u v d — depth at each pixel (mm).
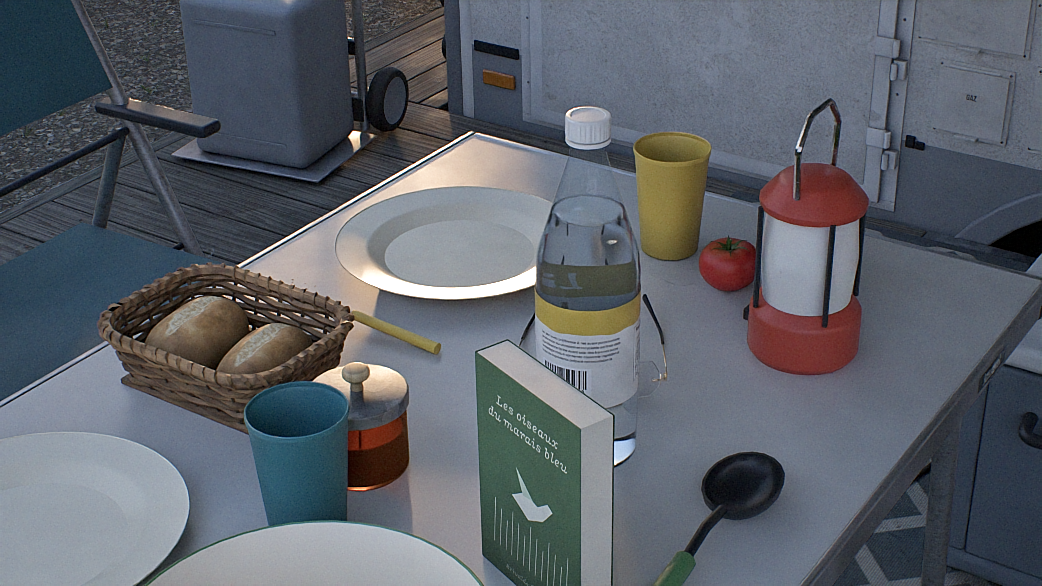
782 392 1384
